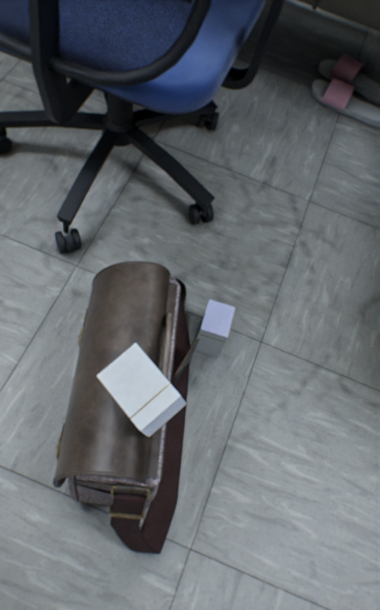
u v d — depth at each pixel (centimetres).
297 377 118.0
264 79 166.2
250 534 100.6
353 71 166.2
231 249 132.3
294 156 151.6
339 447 111.6
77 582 92.5
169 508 100.4
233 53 98.6
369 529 104.4
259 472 106.5
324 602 96.9
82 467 77.1
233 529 100.6
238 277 128.6
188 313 121.7
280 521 102.6
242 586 96.1
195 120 152.7
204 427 109.3
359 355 123.1
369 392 118.9
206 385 113.8
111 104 122.0
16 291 117.8
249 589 96.0
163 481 102.6
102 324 89.5
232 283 127.5
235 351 118.8
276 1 88.4
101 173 137.9
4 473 99.3
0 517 95.6
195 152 146.5
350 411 116.0
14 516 96.0
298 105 162.6
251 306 125.1
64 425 86.2
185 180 126.2
